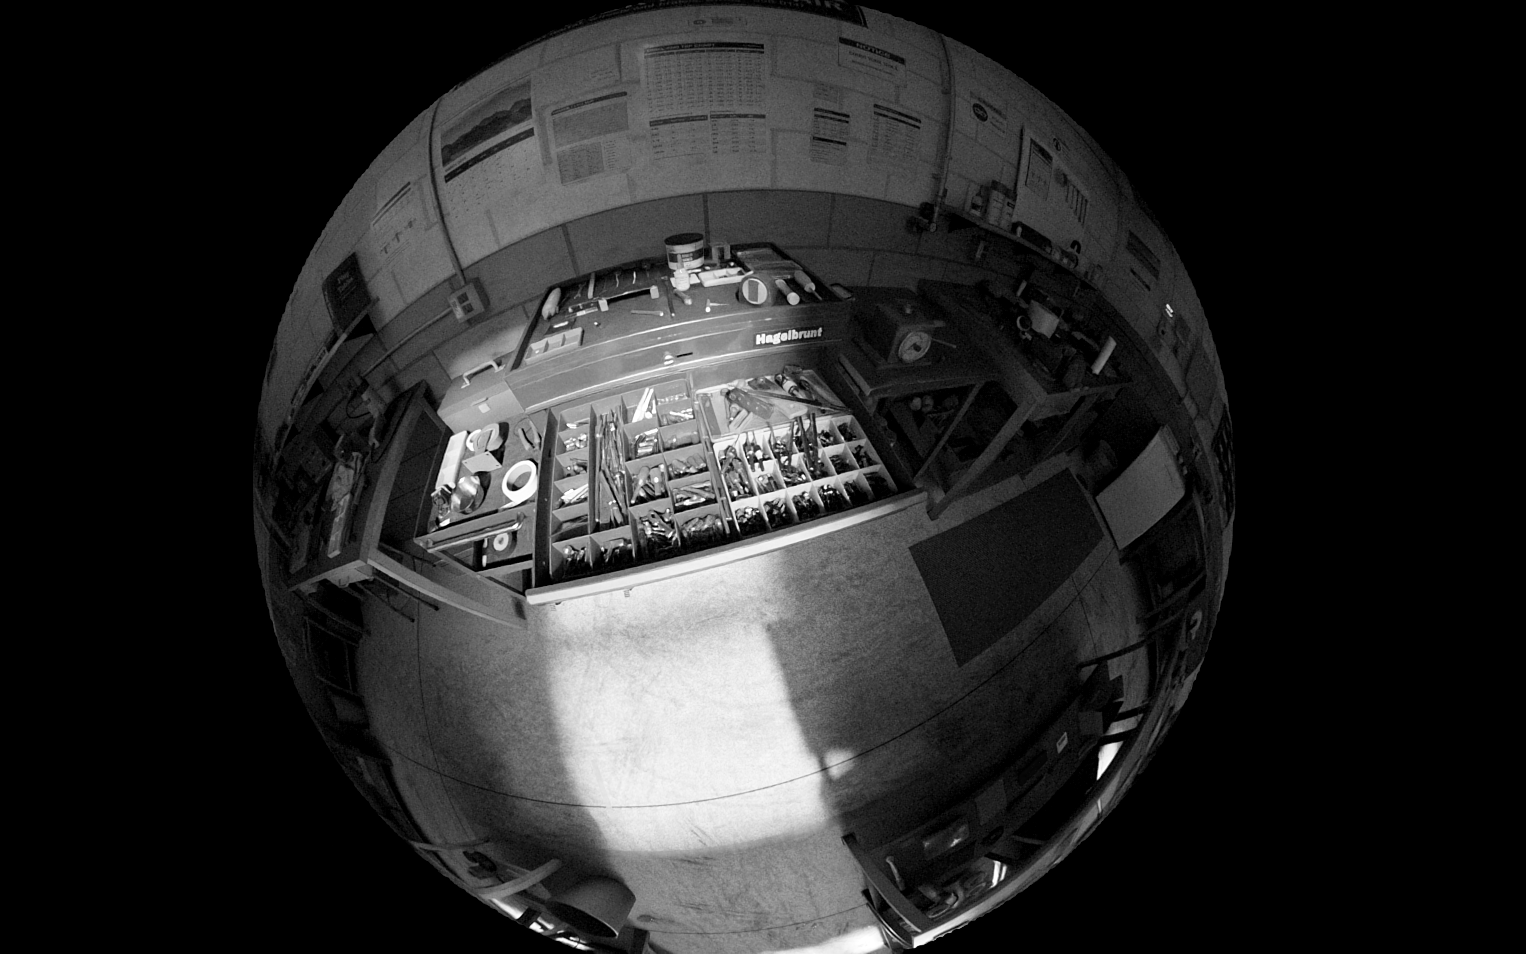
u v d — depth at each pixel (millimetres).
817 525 405
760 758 913
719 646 1156
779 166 599
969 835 440
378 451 546
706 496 486
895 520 1432
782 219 753
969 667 1034
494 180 370
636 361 539
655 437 536
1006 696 923
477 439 689
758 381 610
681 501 484
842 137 517
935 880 315
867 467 483
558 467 504
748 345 582
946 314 981
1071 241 711
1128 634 849
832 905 415
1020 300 1071
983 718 891
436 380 764
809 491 489
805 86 357
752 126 477
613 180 532
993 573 1249
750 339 571
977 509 1447
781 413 594
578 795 766
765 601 1252
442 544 539
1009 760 730
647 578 376
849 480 499
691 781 856
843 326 593
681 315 557
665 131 447
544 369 482
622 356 521
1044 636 1037
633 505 481
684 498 484
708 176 595
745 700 1041
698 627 1196
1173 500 603
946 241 860
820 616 1212
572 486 496
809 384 596
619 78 249
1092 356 796
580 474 480
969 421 1527
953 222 773
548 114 273
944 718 929
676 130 452
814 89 365
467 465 639
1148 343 712
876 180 652
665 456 507
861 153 566
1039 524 1369
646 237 707
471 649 1060
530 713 946
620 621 1201
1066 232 671
